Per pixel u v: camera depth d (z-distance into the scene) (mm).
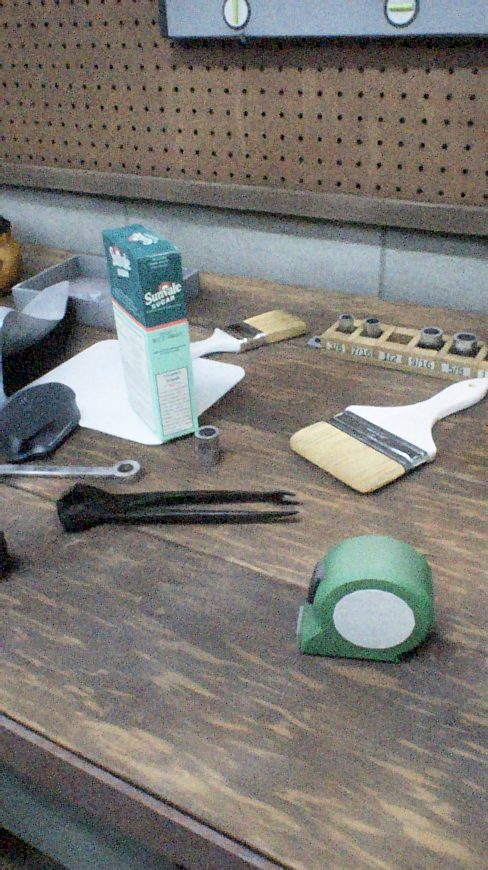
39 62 1050
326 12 802
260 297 991
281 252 1019
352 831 374
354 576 431
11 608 519
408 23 765
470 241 884
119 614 509
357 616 443
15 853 1093
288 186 950
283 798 391
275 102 906
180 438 699
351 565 437
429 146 841
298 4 813
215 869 388
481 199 840
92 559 558
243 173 973
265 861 366
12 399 653
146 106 998
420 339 787
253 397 759
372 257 956
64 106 1064
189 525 588
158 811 390
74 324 941
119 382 793
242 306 967
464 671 455
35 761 440
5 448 651
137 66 976
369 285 977
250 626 494
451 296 928
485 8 727
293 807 386
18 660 479
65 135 1088
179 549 564
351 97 858
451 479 624
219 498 604
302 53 862
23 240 1256
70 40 1008
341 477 620
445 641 476
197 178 1011
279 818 382
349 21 794
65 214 1182
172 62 948
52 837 557
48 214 1200
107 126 1044
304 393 761
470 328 877
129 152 1046
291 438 690
